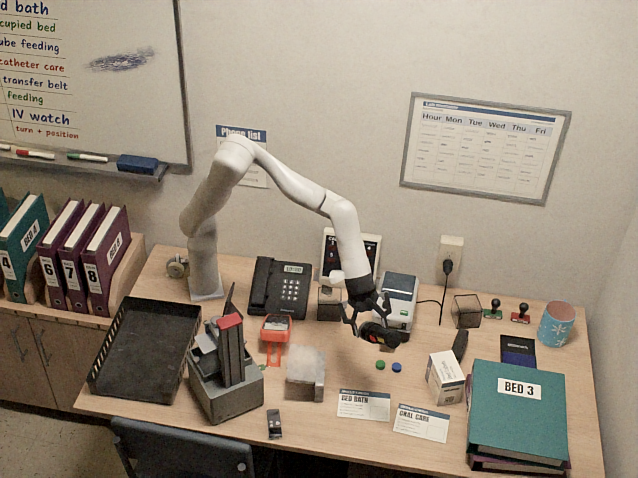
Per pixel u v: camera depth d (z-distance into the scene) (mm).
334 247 2434
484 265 2443
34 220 2490
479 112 2076
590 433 2093
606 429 2168
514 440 1952
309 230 2477
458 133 2132
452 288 2516
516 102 2039
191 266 2362
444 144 2164
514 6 1865
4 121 2382
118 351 2253
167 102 2225
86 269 2339
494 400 2048
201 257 2315
